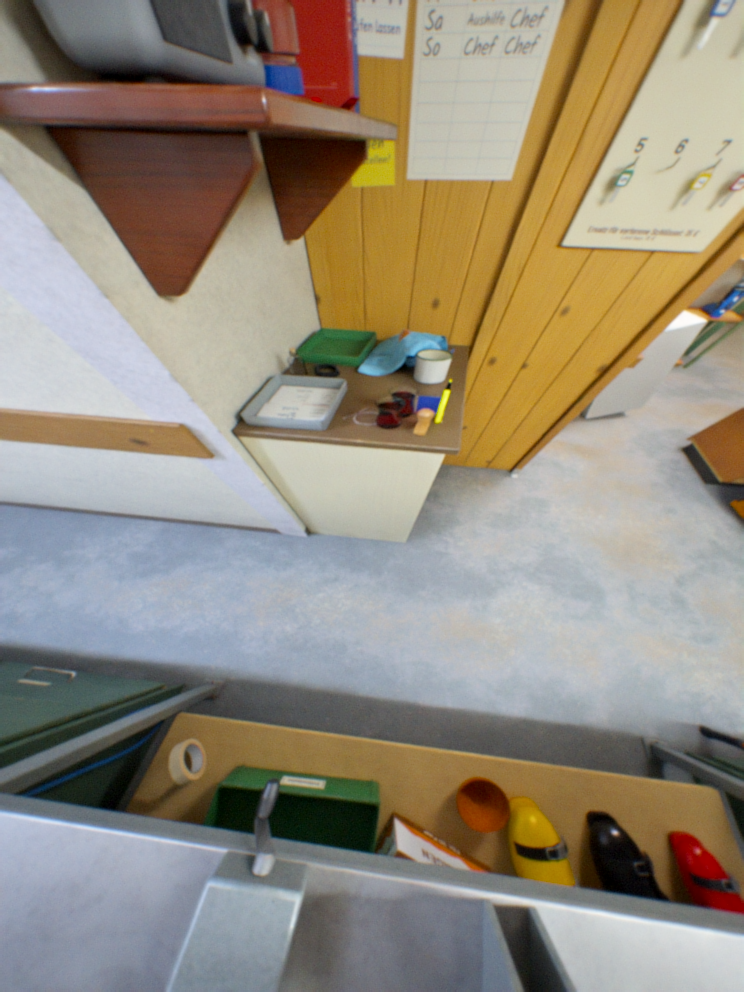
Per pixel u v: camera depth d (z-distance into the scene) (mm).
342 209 717
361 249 793
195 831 399
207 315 519
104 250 346
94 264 340
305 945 320
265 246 628
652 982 309
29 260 326
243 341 631
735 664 1137
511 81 524
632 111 533
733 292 2162
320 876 350
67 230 310
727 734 999
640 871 637
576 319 903
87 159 291
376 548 1437
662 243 702
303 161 557
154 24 230
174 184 302
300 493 979
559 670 1113
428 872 377
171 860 356
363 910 335
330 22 405
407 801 752
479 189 658
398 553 1422
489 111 557
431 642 1168
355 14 419
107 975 306
